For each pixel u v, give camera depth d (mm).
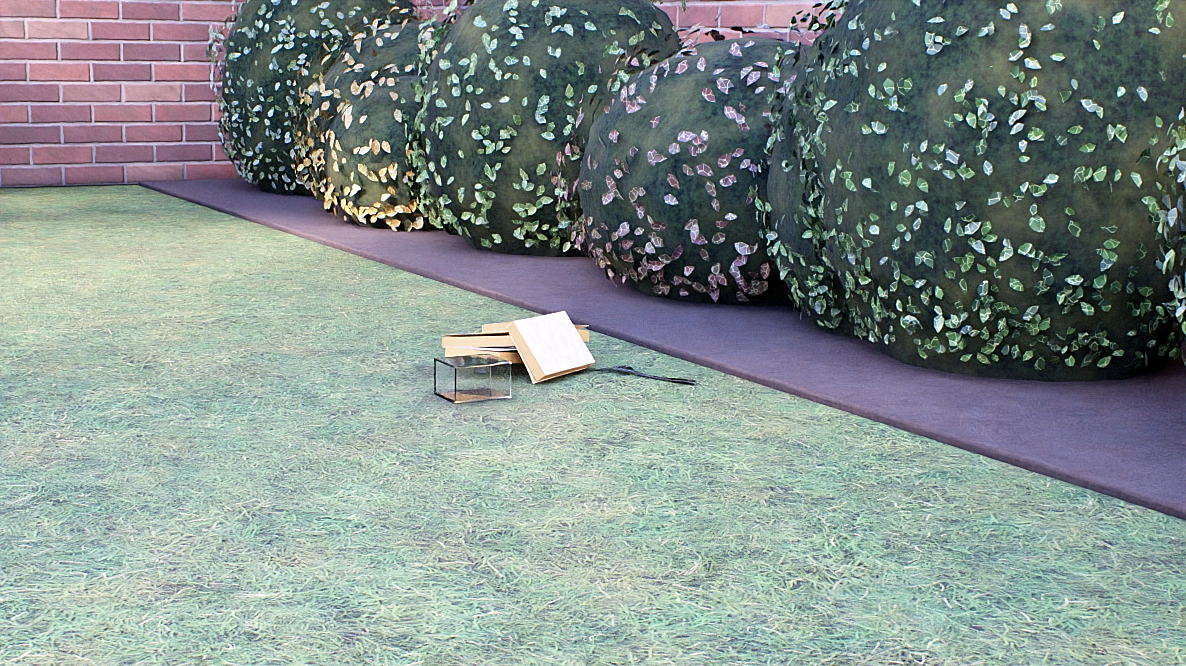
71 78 6170
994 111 2697
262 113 5751
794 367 2943
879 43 2829
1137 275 2746
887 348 3046
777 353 3072
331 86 5108
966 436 2448
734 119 3484
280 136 5760
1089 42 2655
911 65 2783
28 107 6113
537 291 3767
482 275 4002
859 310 3078
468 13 4407
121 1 6214
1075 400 2711
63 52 6142
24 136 6122
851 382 2822
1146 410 2646
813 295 3207
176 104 6373
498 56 4236
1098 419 2576
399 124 4794
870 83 2841
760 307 3598
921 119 2768
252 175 5966
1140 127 2679
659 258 3543
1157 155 2689
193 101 6403
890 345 3020
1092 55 2654
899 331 2946
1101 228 2655
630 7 4331
